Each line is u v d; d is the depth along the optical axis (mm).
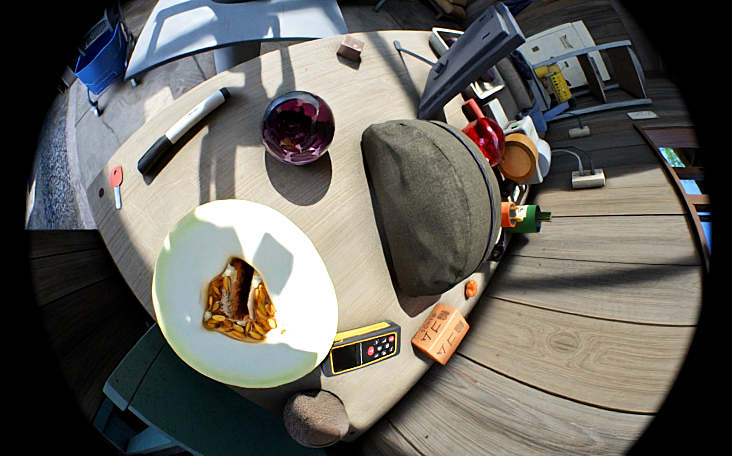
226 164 184
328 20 272
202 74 673
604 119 501
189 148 160
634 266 157
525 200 553
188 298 103
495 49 139
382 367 282
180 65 582
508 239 476
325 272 154
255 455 120
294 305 142
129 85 403
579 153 520
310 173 231
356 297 260
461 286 368
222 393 185
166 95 581
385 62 284
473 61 174
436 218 181
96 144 341
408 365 308
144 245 135
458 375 295
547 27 1058
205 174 173
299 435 149
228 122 181
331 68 239
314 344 148
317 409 176
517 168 366
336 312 158
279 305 136
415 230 206
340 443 264
